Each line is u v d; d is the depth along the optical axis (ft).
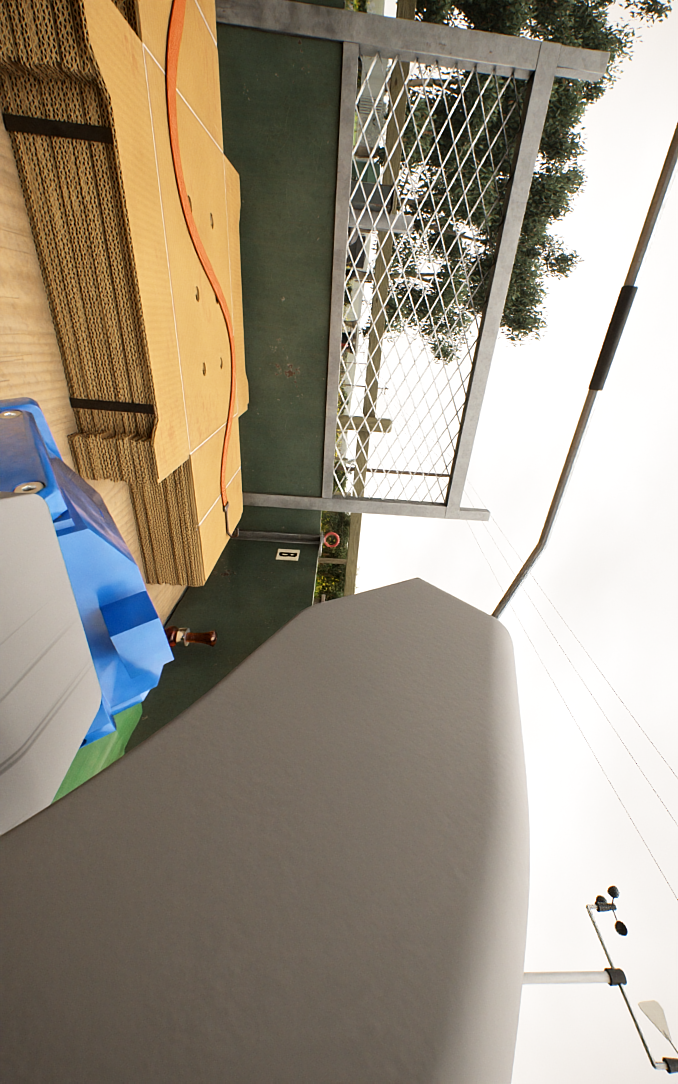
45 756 0.289
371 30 2.489
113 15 1.239
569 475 1.987
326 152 2.759
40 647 0.277
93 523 0.812
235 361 2.855
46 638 0.282
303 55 2.542
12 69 1.216
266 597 3.194
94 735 0.921
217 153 2.251
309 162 2.780
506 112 112.544
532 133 2.735
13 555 0.248
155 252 1.605
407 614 0.167
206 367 2.292
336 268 3.054
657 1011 5.392
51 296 1.522
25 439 0.818
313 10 2.442
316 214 2.914
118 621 0.824
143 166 1.473
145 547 2.378
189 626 2.818
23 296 1.413
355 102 2.637
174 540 2.358
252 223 2.926
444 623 0.167
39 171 1.355
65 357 1.620
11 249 1.351
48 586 0.281
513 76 2.642
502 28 101.922
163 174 1.628
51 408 1.585
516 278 127.285
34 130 1.300
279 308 3.180
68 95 1.268
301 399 3.504
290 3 2.426
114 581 0.834
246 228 2.938
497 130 116.706
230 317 2.708
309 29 2.478
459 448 3.734
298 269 3.065
